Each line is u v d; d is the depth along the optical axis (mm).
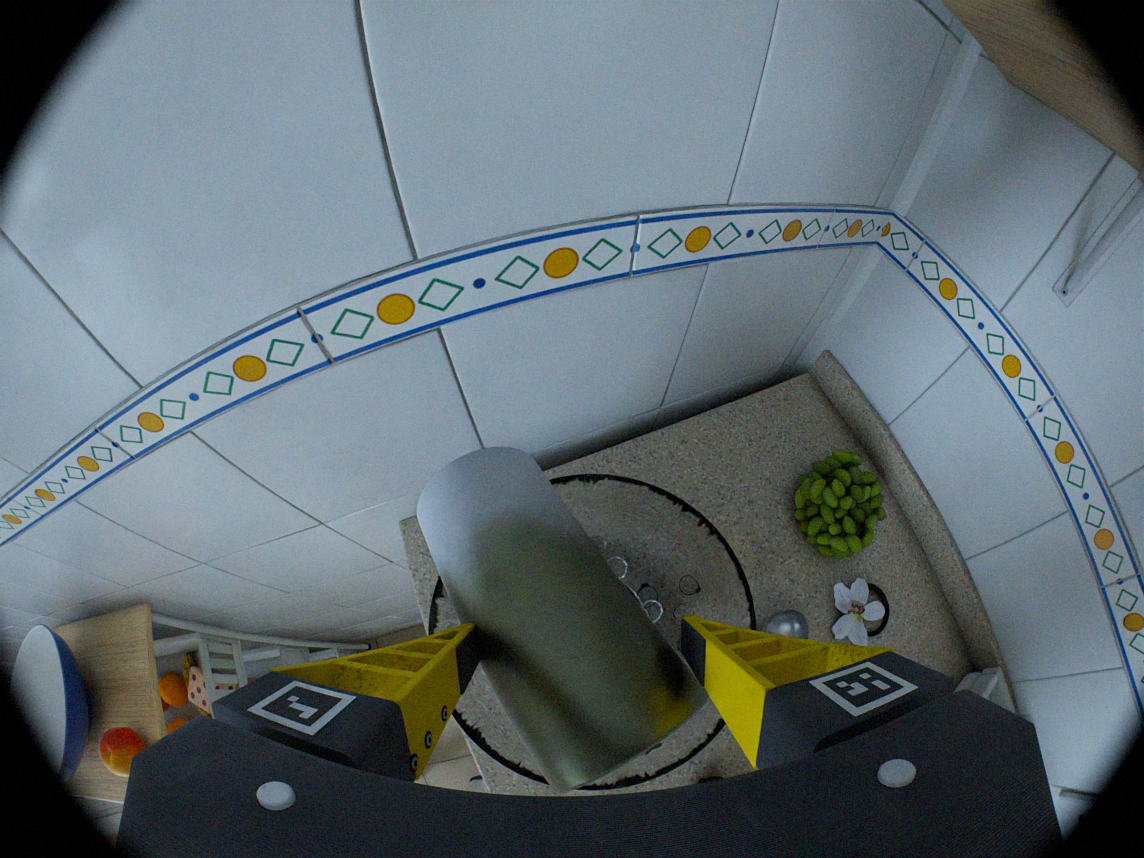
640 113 153
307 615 598
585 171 174
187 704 380
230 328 149
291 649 652
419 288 192
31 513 98
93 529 164
